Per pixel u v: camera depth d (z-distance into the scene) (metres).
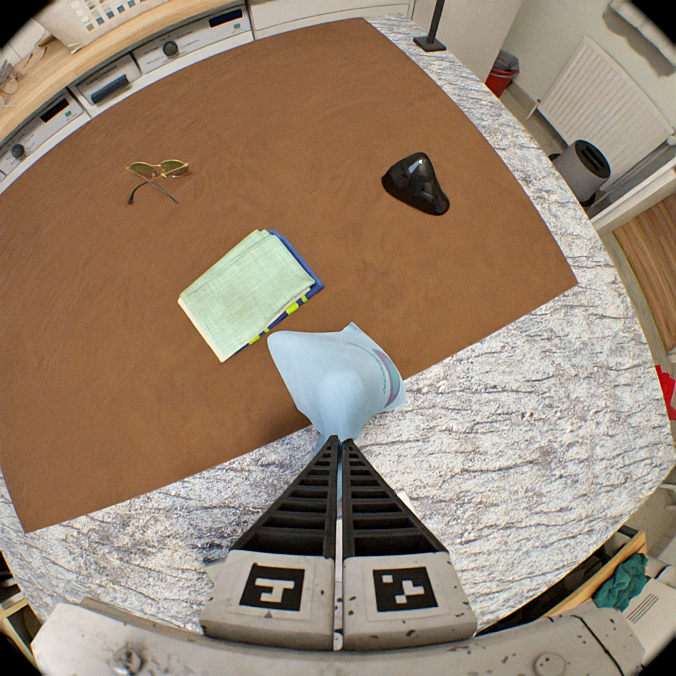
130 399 0.403
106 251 0.438
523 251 0.445
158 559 0.368
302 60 0.507
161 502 0.383
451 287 0.433
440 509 0.388
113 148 0.473
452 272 0.437
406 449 0.401
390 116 0.481
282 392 0.409
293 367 0.248
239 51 0.515
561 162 1.121
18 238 0.444
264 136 0.471
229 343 0.402
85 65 0.462
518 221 0.453
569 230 0.455
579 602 0.697
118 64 0.558
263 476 0.393
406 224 0.447
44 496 0.372
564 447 0.401
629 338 0.428
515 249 0.445
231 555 0.062
